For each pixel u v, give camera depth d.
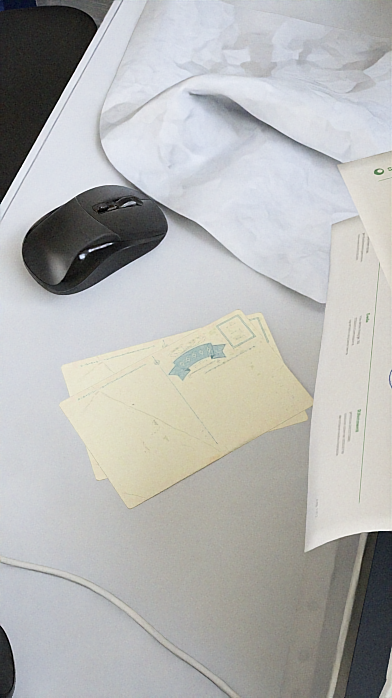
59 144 0.866
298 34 0.930
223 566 0.679
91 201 0.786
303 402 0.741
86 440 0.725
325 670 0.645
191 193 0.821
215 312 0.780
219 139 0.857
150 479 0.710
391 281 0.532
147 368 0.755
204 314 0.779
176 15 0.929
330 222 0.821
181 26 0.925
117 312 0.780
